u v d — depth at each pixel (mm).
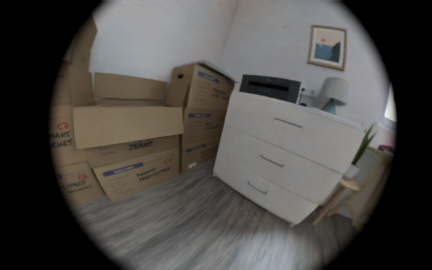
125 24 316
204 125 827
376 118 295
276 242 346
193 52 822
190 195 611
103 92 385
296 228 418
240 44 969
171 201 521
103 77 355
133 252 176
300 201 401
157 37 523
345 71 419
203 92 685
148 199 470
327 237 291
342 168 274
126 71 472
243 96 580
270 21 701
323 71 539
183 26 620
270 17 686
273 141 496
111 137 284
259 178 562
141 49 484
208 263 237
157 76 669
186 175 791
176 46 673
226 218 497
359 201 341
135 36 407
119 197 370
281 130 465
